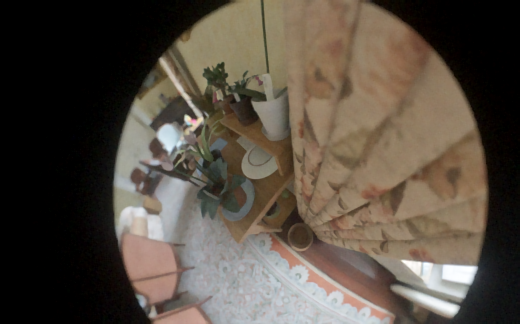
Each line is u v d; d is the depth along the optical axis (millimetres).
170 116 943
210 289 661
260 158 333
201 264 761
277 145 233
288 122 226
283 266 846
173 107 894
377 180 84
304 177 235
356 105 53
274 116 175
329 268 841
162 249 394
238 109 213
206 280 696
